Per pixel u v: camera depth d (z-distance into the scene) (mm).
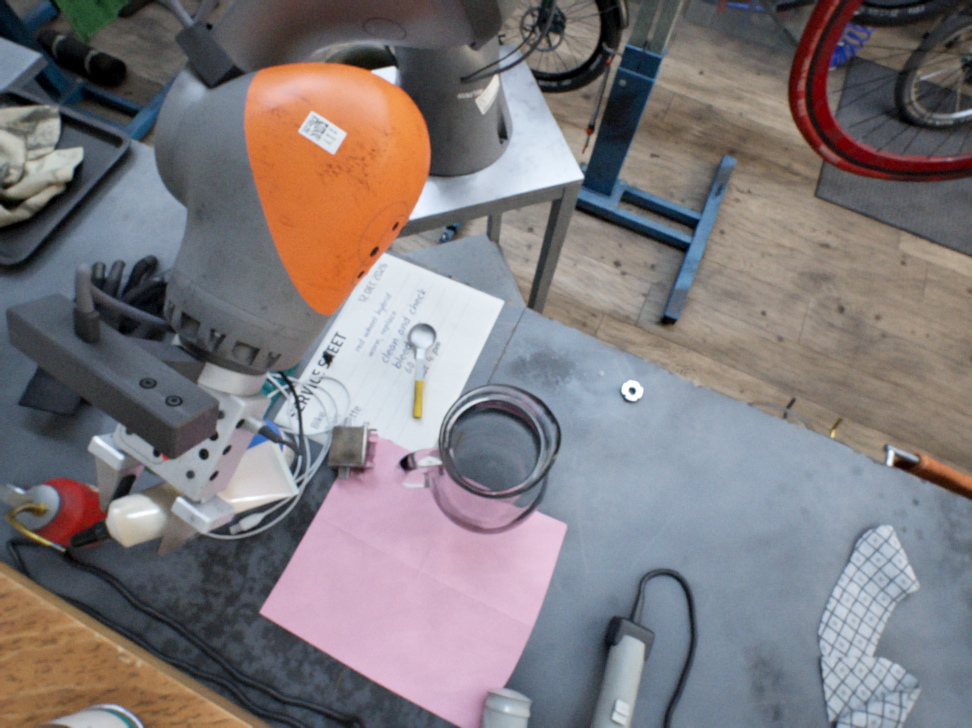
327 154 301
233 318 324
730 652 629
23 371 735
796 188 2113
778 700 611
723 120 2239
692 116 2242
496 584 650
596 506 690
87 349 281
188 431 275
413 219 944
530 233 1990
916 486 712
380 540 665
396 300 794
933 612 652
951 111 2305
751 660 627
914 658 631
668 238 1948
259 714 586
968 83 2046
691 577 660
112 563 646
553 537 673
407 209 360
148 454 371
